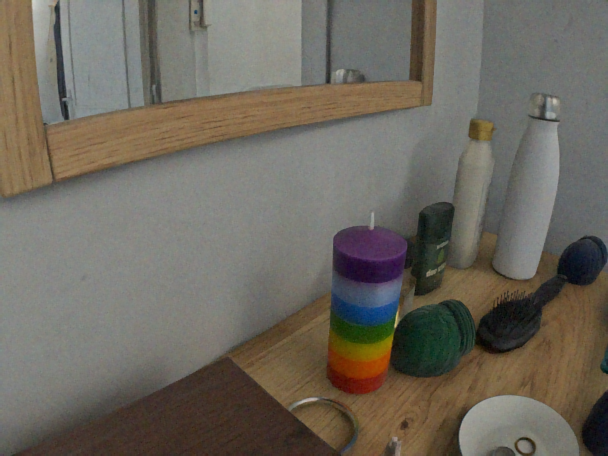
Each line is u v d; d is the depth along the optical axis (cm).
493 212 77.4
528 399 29.4
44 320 25.1
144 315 31.8
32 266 23.6
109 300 28.9
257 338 42.1
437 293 49.6
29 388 25.0
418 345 35.1
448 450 28.2
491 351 38.9
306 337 42.3
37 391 25.5
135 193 28.2
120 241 28.4
